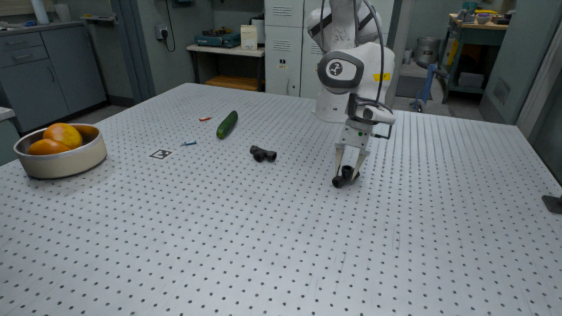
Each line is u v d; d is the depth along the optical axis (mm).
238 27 2858
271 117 1226
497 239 669
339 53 730
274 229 681
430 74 1967
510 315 517
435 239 665
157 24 2239
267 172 879
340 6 775
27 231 660
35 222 684
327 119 1198
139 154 952
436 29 5572
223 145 1014
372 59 718
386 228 691
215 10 2849
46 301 521
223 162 921
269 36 2343
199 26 2713
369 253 627
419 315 513
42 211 716
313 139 1066
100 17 2798
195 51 2619
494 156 990
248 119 1204
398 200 780
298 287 554
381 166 921
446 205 767
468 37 3331
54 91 2821
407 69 5158
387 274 583
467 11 3250
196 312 509
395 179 862
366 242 653
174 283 556
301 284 560
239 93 1470
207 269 584
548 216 739
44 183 811
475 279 578
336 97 1156
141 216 710
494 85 3186
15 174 844
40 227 671
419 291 553
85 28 2987
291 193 796
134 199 761
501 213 745
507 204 776
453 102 3790
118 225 681
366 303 530
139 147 990
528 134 2518
